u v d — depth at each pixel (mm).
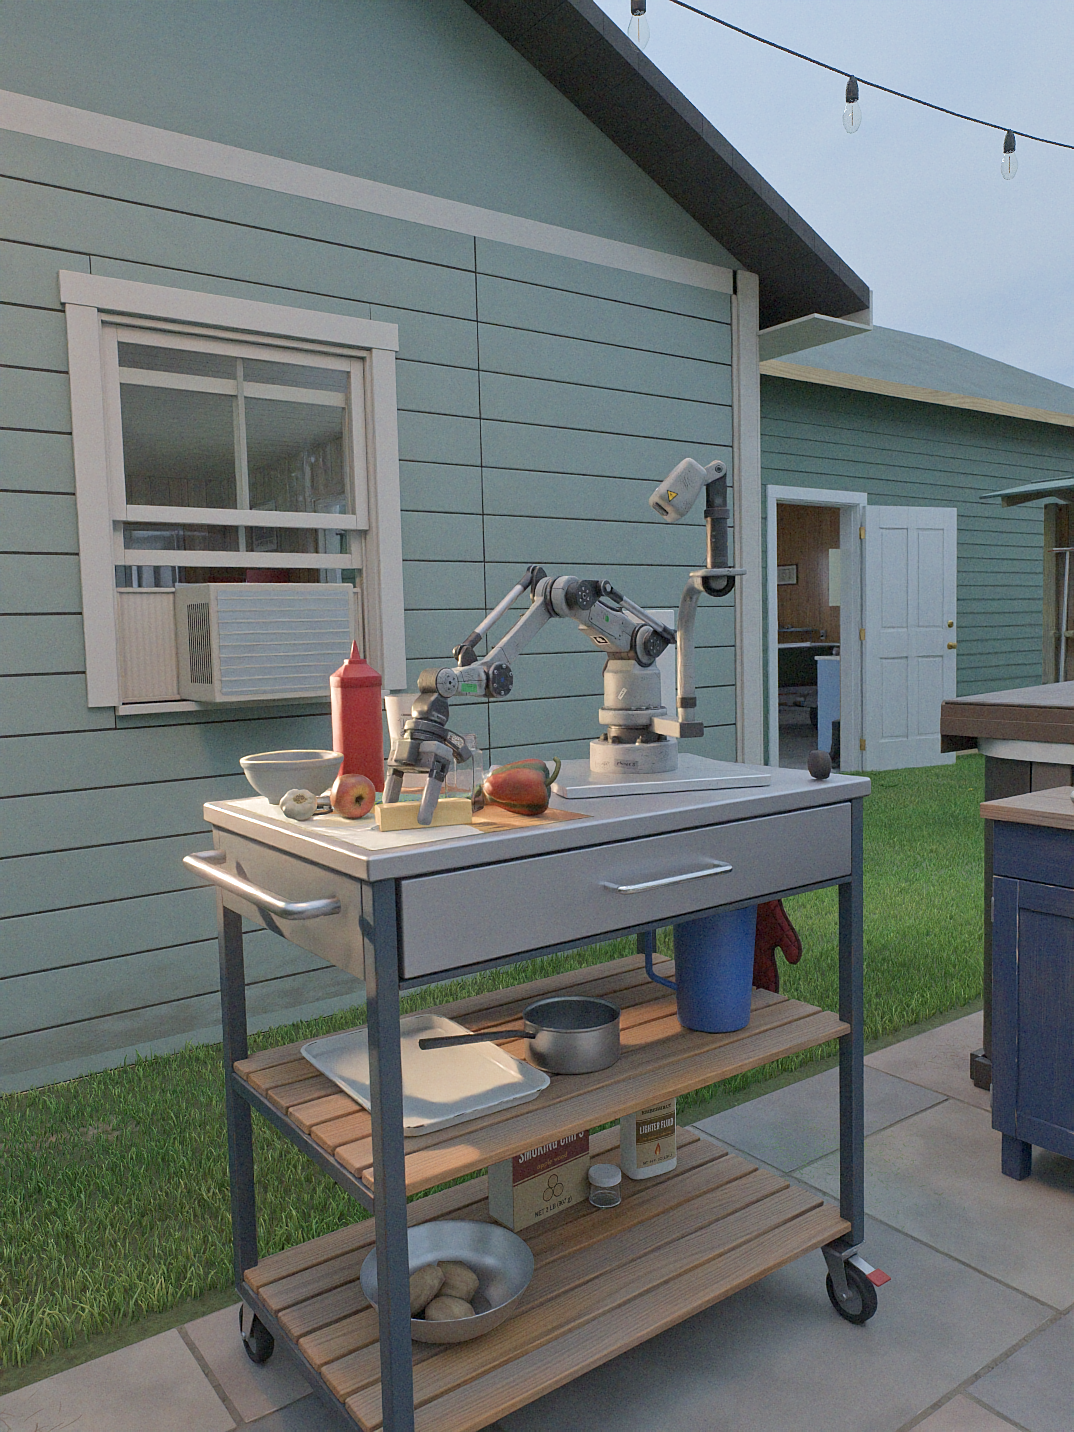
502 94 3491
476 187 3450
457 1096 1515
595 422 3776
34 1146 2479
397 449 3311
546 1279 1649
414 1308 1533
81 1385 1681
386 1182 1259
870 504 8275
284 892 1443
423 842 1290
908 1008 3165
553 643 3714
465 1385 1421
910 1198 2165
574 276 3694
